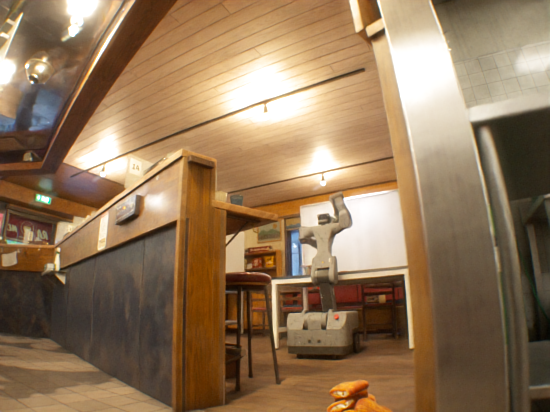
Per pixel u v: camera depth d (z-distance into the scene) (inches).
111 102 137.60
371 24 35.45
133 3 75.47
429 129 25.74
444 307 22.20
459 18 83.39
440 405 20.51
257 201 270.82
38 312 142.30
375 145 179.55
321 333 105.40
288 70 122.06
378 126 160.32
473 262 21.89
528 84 70.34
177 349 50.87
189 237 57.12
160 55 112.27
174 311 52.80
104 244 86.66
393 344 132.67
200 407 50.73
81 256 104.85
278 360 105.65
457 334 21.27
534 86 69.45
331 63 117.94
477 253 21.88
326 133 167.67
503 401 18.43
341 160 198.22
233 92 134.86
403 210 27.63
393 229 156.96
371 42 35.63
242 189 243.23
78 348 97.84
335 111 148.48
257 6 93.37
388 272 120.75
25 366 71.10
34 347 105.61
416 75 27.28
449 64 25.90
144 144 175.53
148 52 110.39
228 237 231.18
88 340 90.25
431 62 26.79
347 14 95.65
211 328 55.78
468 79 78.94
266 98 139.20
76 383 61.48
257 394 61.20
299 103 142.76
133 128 159.33
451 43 83.35
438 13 87.10
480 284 21.29
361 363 92.19
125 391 59.33
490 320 20.34
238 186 238.13
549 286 59.71
